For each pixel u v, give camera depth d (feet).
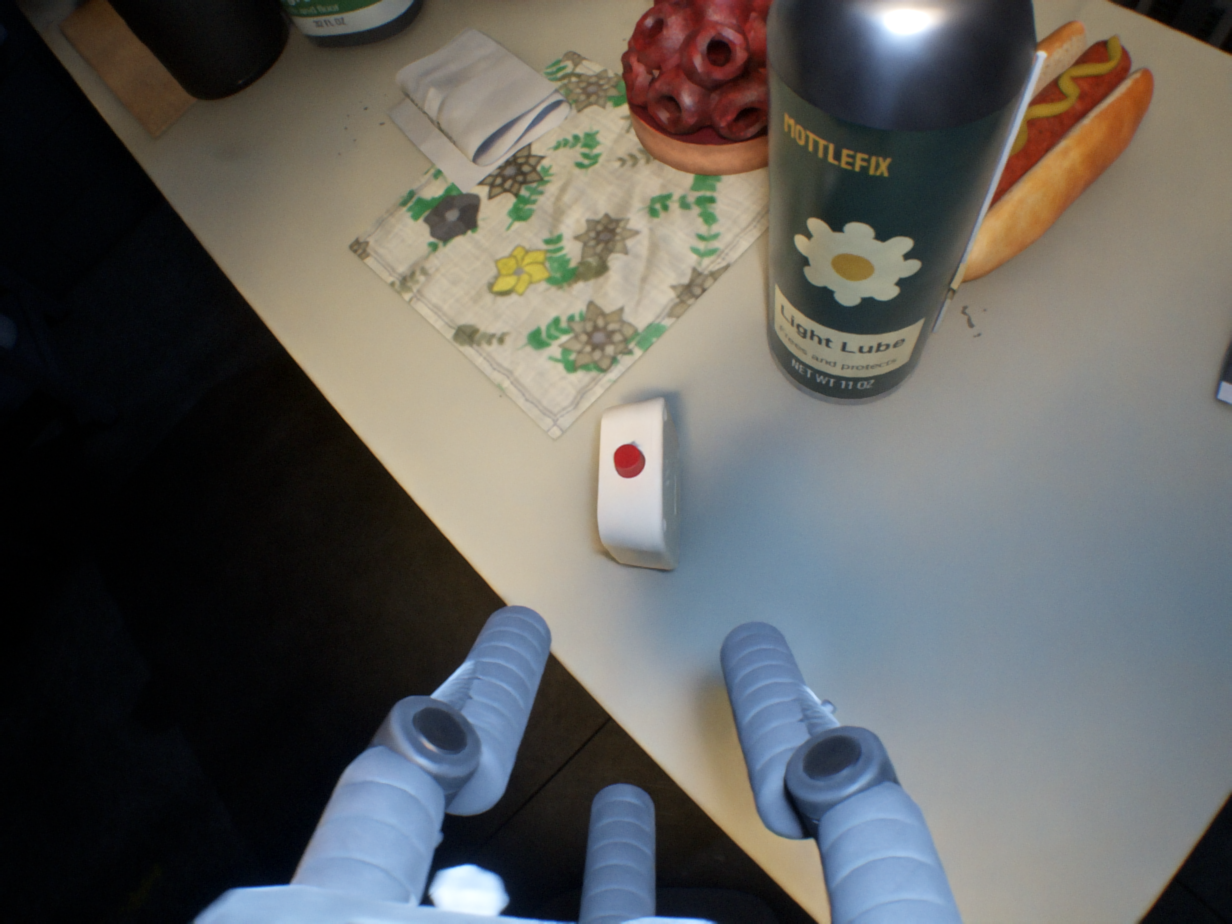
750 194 1.053
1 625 5.223
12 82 5.315
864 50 0.432
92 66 1.742
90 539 5.538
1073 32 0.867
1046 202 0.818
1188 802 0.638
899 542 0.822
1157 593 0.725
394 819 0.235
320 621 4.770
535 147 1.187
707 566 0.865
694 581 0.861
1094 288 0.879
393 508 4.971
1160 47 1.001
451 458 1.000
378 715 4.429
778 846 0.727
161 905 4.216
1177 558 0.733
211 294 6.266
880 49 0.427
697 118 0.979
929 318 0.738
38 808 4.695
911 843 0.226
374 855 0.216
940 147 0.473
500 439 0.994
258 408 5.603
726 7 0.893
